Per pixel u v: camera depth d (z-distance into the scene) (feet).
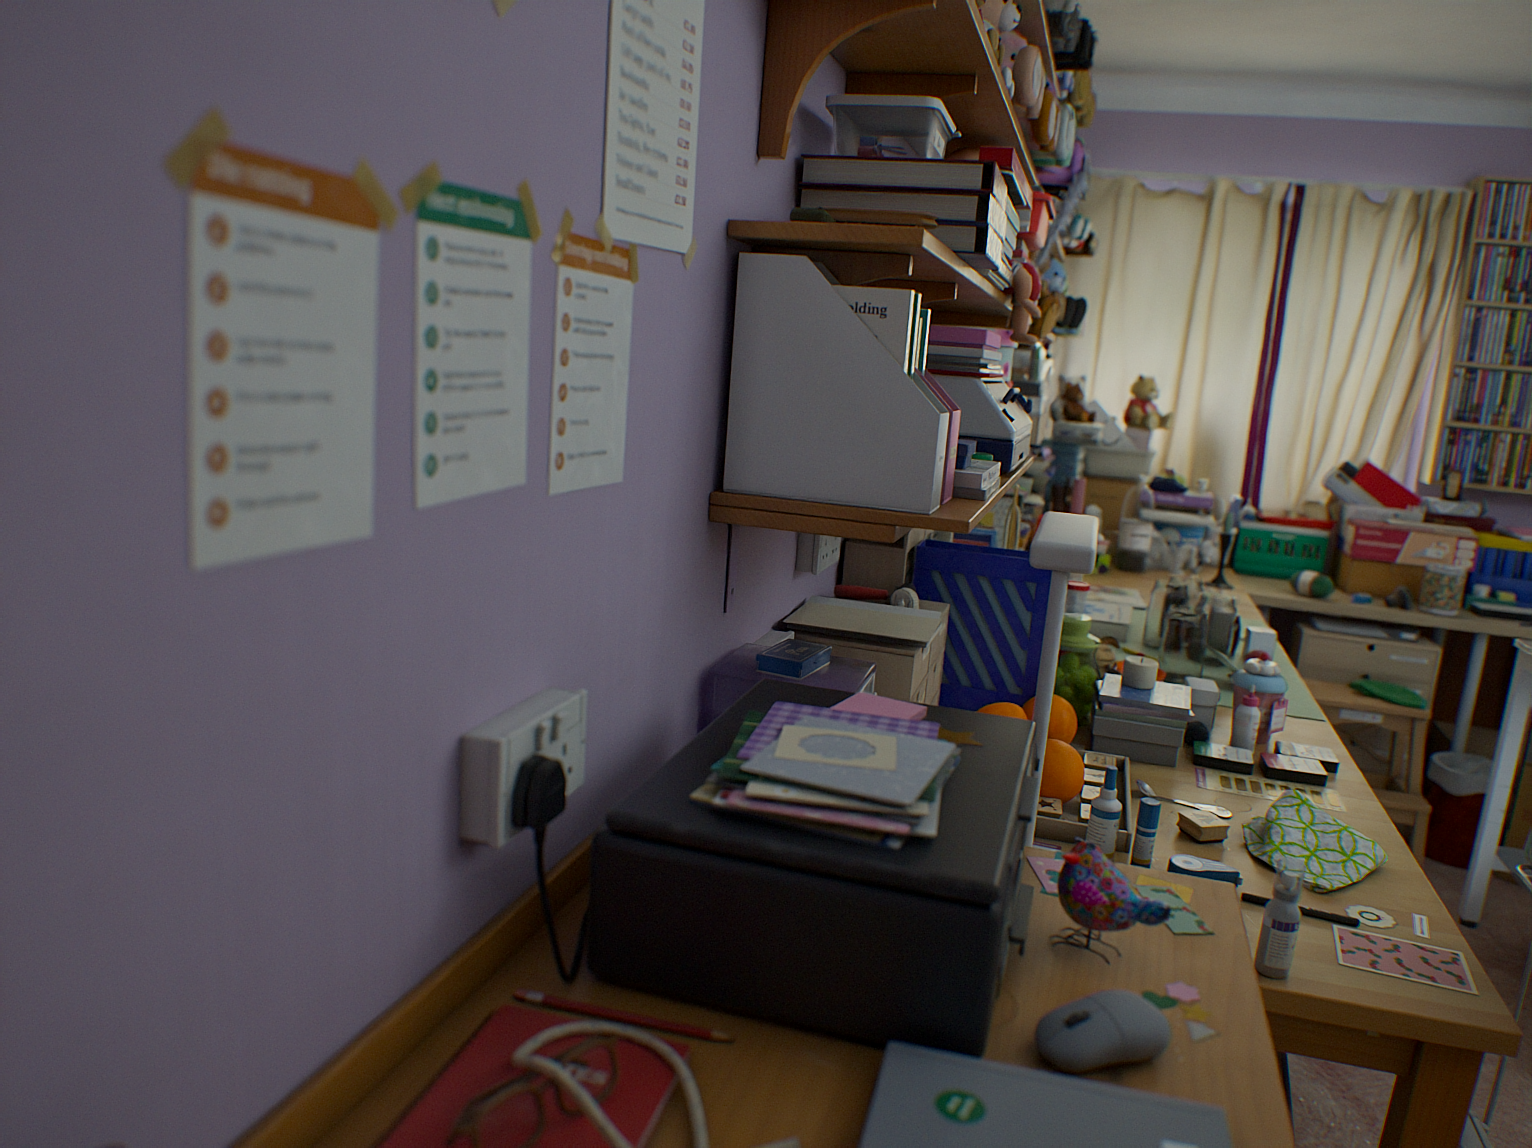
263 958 2.103
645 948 2.853
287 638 2.064
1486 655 13.351
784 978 2.754
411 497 2.390
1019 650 6.493
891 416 4.015
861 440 4.061
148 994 1.826
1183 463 13.571
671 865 2.788
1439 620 11.556
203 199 1.725
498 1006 2.793
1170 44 11.516
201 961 1.941
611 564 3.455
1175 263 13.393
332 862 2.280
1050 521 4.533
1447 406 12.672
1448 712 13.587
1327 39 10.805
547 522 3.011
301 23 1.876
